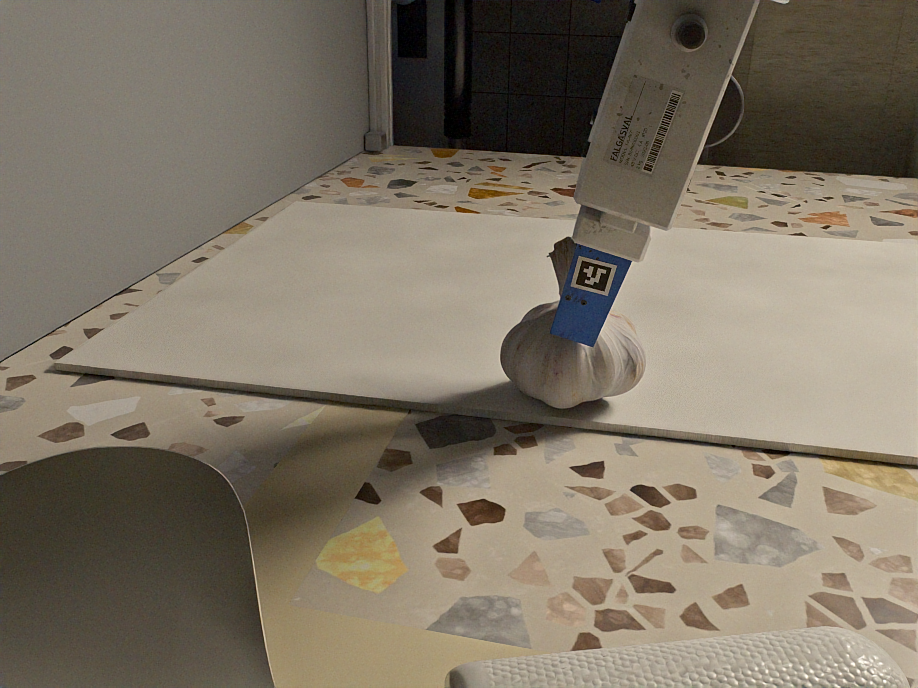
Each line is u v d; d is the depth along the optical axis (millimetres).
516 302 516
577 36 1591
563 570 299
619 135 305
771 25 1056
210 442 374
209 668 235
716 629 274
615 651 233
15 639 235
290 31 721
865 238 659
